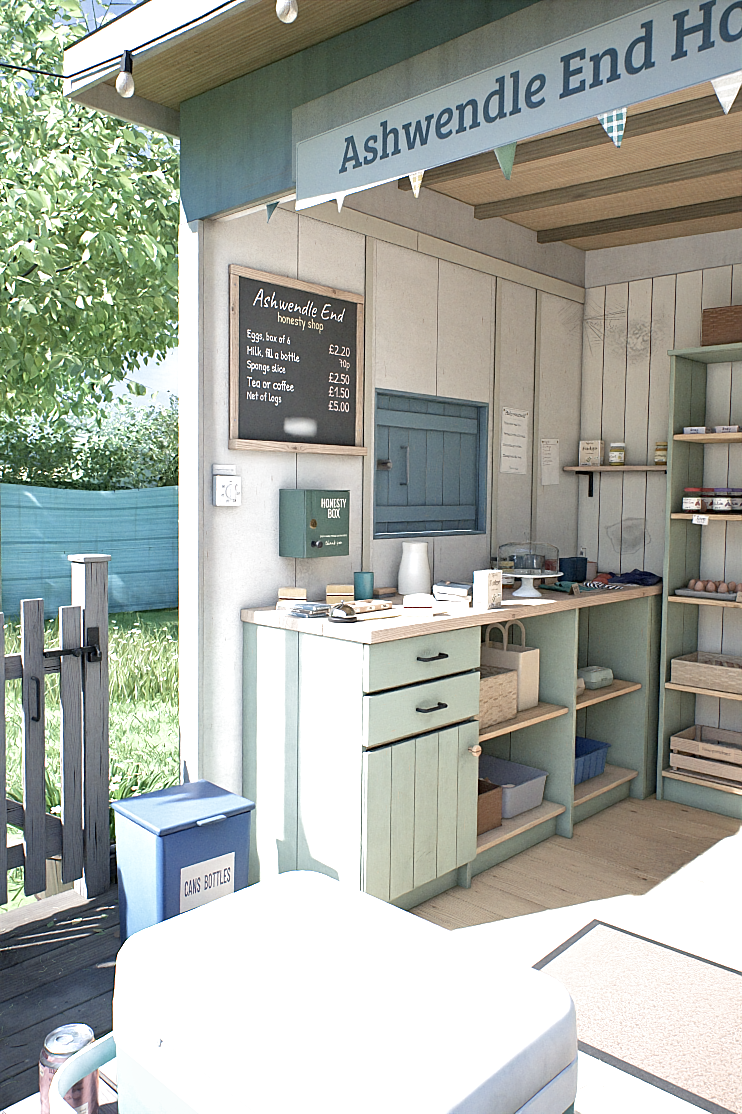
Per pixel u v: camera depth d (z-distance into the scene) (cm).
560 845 319.3
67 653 262.4
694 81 155.2
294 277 287.2
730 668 346.0
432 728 266.7
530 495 394.1
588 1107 183.5
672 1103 185.0
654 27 159.9
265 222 277.4
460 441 363.0
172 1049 74.4
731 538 374.0
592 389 416.9
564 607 310.8
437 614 270.9
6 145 1040.3
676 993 224.8
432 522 352.3
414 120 199.3
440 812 267.7
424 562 319.6
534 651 321.8
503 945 248.5
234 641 276.7
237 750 279.7
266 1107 65.8
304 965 78.2
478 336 360.5
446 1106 61.4
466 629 272.7
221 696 274.0
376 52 208.3
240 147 244.2
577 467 405.2
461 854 276.6
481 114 186.7
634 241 397.8
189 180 261.1
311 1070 64.1
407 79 200.4
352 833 247.5
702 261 379.8
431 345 339.2
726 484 374.6
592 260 415.8
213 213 254.0
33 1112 107.2
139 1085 78.3
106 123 1063.0
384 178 206.2
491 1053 66.4
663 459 382.8
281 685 266.4
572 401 416.1
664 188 322.6
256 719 275.3
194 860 229.7
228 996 73.3
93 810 273.3
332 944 81.9
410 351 330.5
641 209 349.4
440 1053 66.2
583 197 321.8
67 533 1027.6
